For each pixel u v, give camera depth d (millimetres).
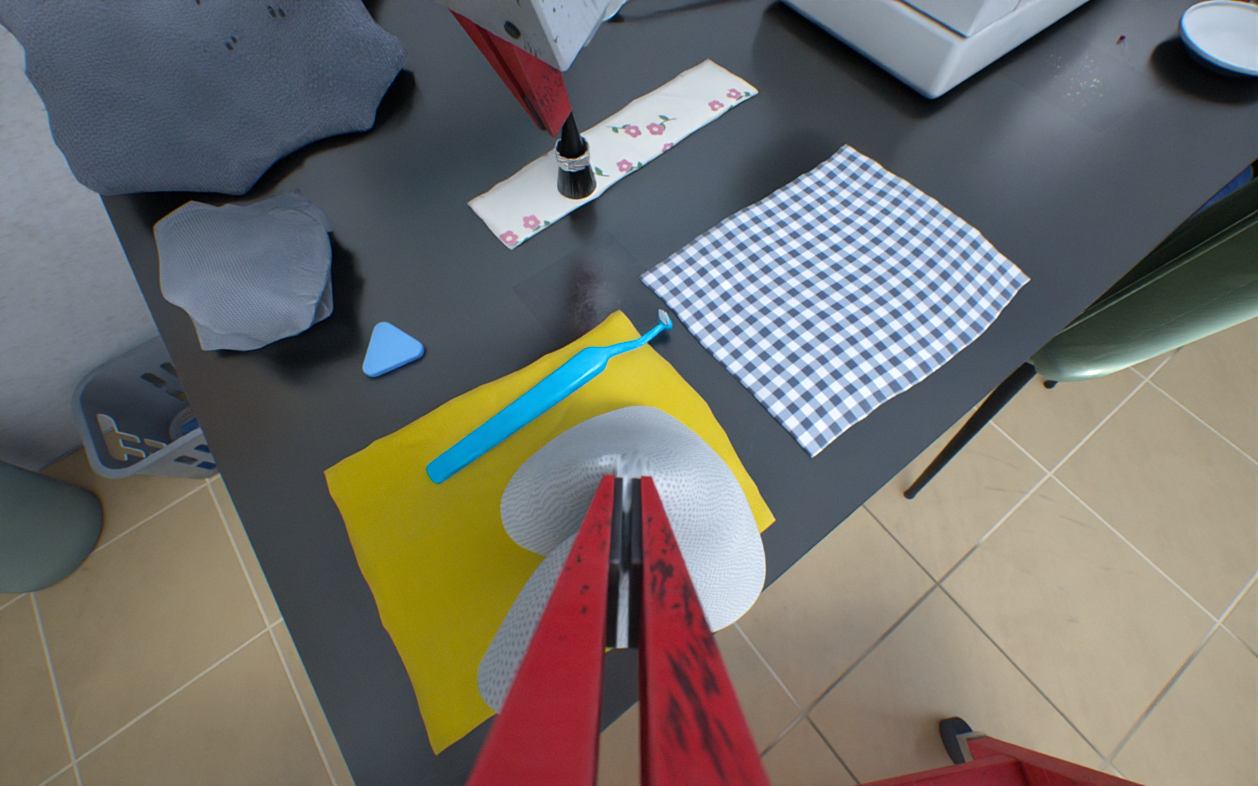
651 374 315
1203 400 1069
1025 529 971
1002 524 976
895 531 975
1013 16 375
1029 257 347
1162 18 447
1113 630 899
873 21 400
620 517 101
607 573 83
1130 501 988
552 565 131
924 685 871
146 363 994
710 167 387
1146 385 1085
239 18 403
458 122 413
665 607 75
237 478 296
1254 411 1057
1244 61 418
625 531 107
